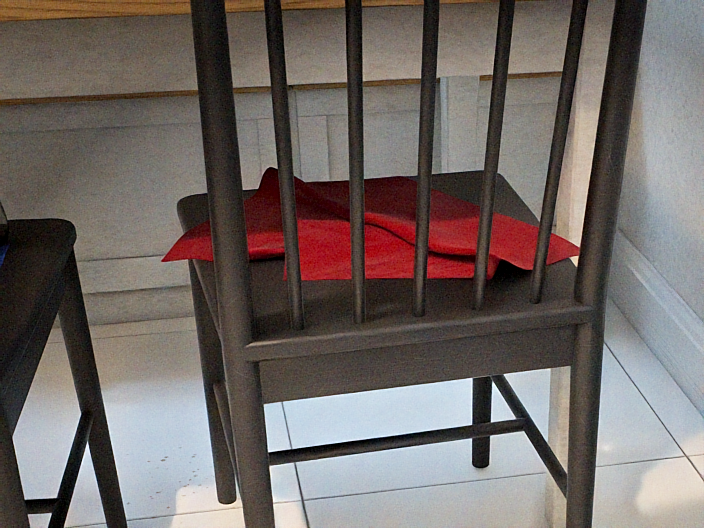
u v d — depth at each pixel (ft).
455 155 6.700
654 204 6.840
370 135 6.863
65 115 6.421
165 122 6.555
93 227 6.818
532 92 6.906
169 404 6.472
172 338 7.121
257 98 6.589
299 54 4.053
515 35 4.174
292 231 3.615
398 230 4.438
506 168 7.156
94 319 7.233
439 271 4.267
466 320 3.962
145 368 6.808
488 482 5.869
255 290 4.129
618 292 7.476
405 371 4.044
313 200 4.693
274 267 4.293
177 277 7.077
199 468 5.949
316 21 4.004
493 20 4.129
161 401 6.498
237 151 3.395
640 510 5.681
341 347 3.886
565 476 4.662
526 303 4.063
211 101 3.261
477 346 4.065
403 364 4.026
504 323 4.001
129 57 3.941
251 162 6.803
